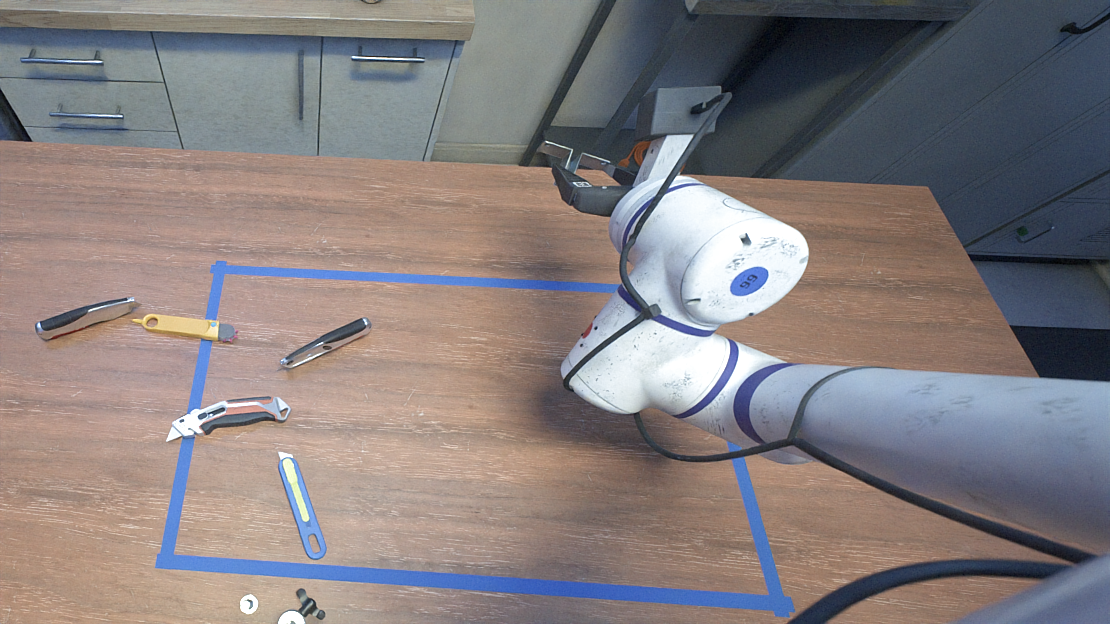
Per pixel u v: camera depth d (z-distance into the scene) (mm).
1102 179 1490
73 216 940
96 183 974
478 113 1901
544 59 1700
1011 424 260
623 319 518
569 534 699
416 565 684
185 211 944
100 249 908
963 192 1560
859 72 1330
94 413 777
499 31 1624
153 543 697
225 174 982
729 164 1741
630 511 712
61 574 681
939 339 824
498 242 910
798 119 1495
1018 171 1478
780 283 442
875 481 307
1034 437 248
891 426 322
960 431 281
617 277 877
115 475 737
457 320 843
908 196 950
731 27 1576
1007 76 1227
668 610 659
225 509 716
